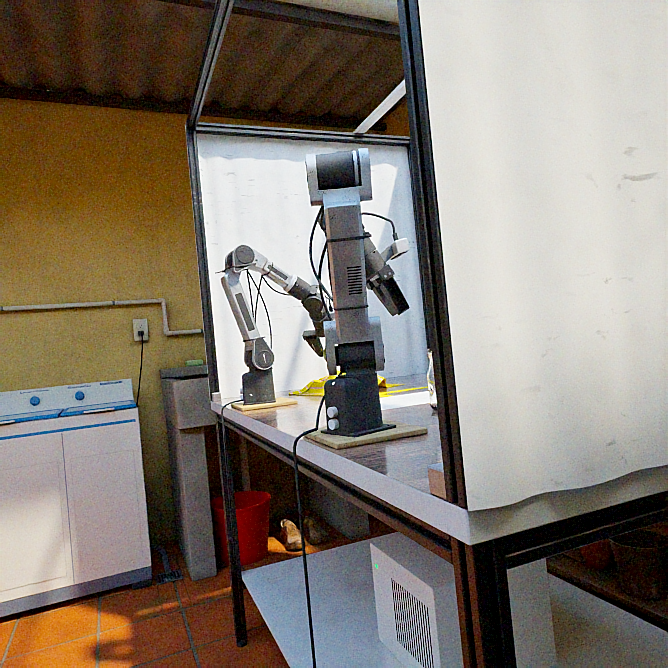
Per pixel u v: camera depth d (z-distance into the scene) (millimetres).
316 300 1496
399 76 2615
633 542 1641
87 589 2157
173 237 2866
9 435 2079
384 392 1477
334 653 1247
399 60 2513
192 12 1939
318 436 813
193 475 2274
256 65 2423
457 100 448
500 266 459
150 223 2823
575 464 471
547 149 479
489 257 452
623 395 506
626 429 505
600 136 515
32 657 1781
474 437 440
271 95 2794
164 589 2205
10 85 2555
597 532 507
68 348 2632
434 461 620
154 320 2802
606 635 1218
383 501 610
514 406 456
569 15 503
